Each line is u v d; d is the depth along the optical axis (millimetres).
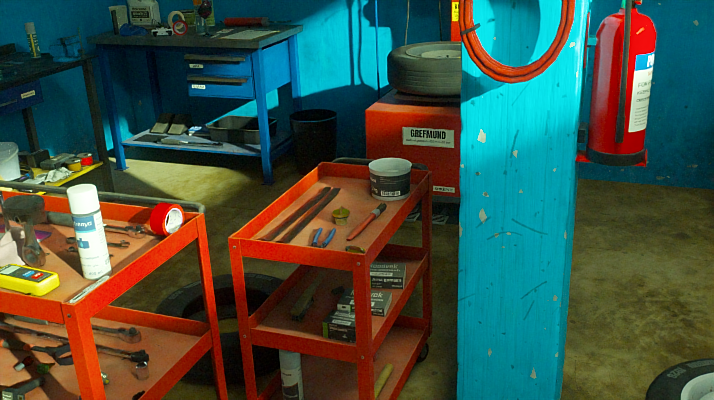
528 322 2125
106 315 2196
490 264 2098
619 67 1854
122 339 2091
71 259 1824
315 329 2200
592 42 1904
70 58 3924
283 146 4668
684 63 3970
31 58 4051
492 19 1845
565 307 2238
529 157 1943
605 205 4009
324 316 2268
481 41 1876
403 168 2434
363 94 4696
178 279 3408
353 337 2116
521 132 1925
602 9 4015
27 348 2048
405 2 4383
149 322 2144
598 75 1904
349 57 4637
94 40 4538
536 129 1909
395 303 2222
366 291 1934
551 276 2047
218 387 2104
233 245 2029
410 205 2267
